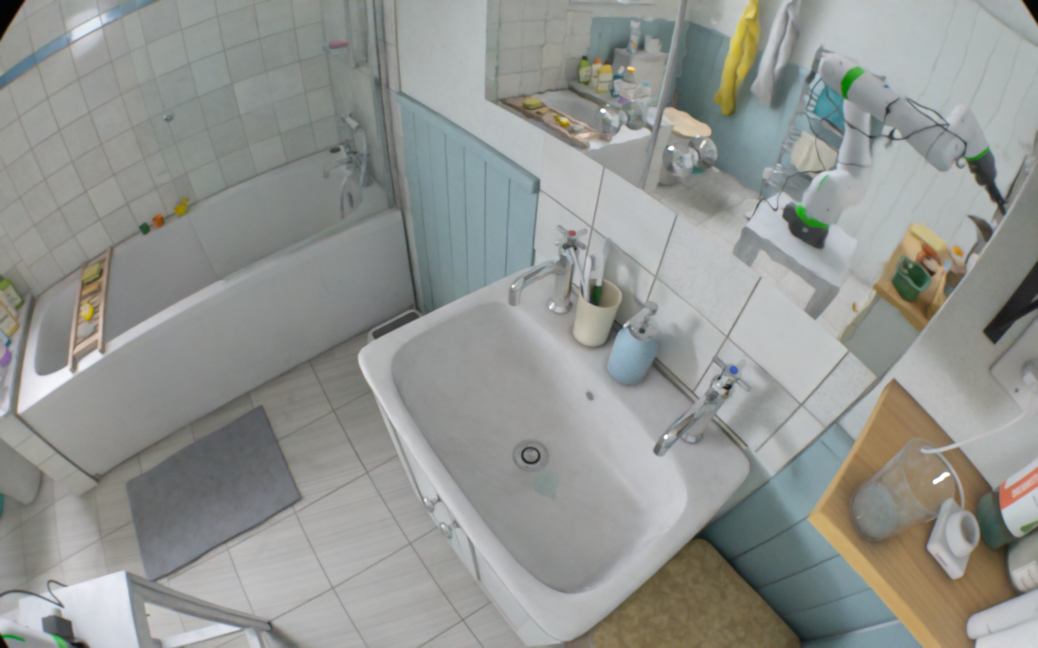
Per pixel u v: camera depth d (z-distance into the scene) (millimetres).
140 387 1212
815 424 542
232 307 1322
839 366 477
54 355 1130
